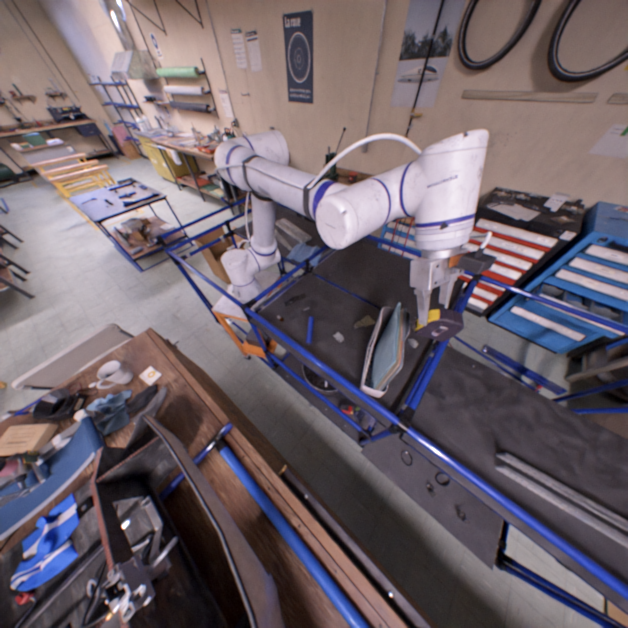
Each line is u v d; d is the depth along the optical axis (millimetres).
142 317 2285
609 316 1465
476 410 762
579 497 577
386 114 1962
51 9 4438
